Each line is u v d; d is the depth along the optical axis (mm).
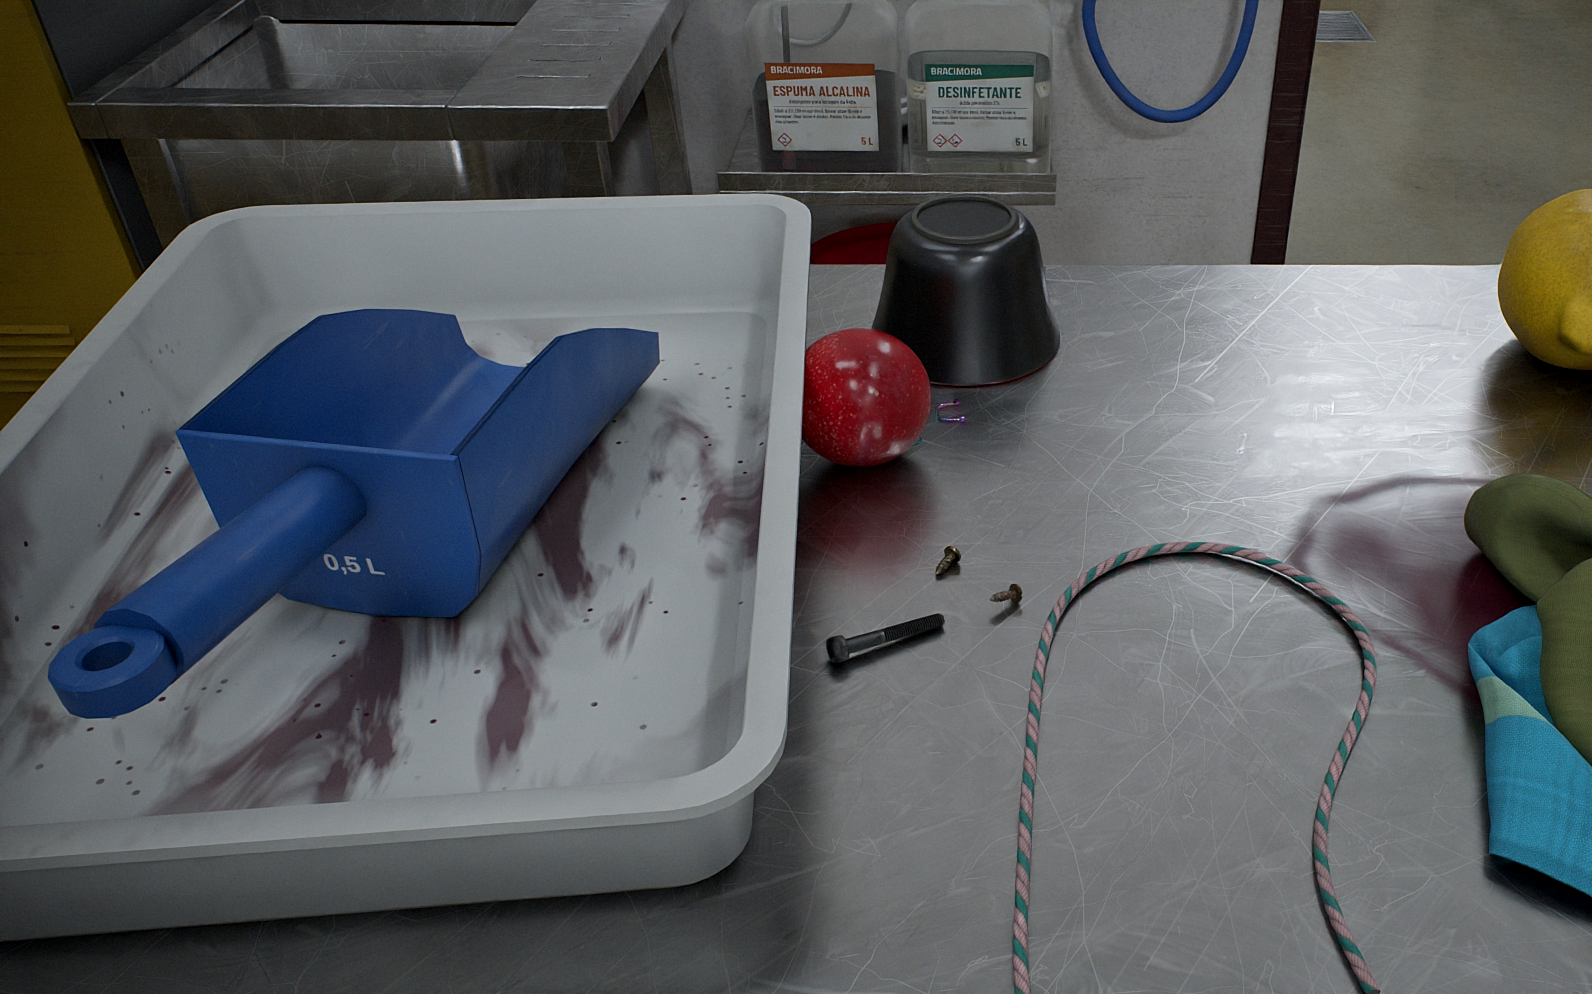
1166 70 2015
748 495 509
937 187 1786
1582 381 598
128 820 319
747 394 565
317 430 474
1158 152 2089
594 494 506
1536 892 375
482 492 424
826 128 1752
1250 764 410
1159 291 656
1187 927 363
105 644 339
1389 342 621
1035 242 582
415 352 531
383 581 437
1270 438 555
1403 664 448
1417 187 2896
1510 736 400
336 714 413
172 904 342
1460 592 478
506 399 432
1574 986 351
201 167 1514
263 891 342
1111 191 2123
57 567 449
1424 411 574
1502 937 363
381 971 345
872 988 345
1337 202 2822
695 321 614
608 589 463
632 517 496
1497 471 540
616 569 472
